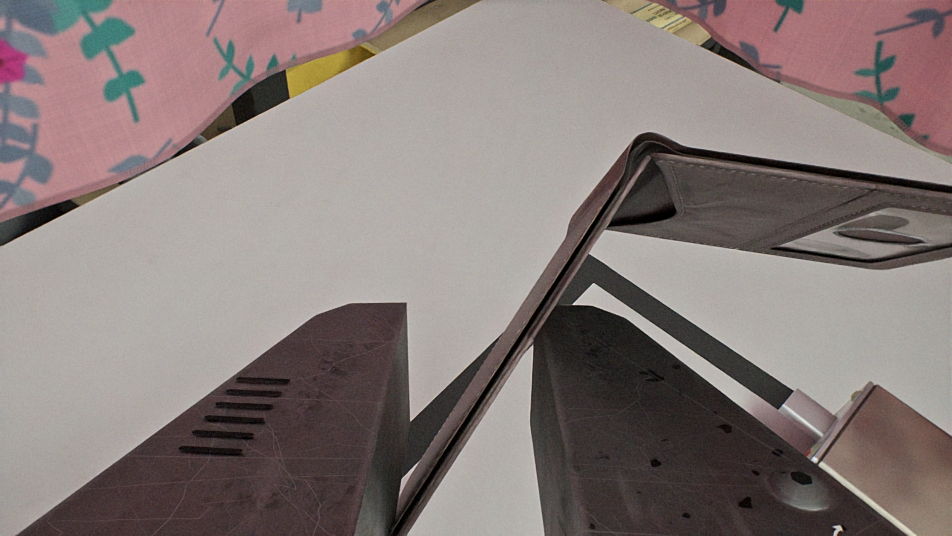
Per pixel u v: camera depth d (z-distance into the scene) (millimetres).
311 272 272
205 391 234
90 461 214
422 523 211
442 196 308
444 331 259
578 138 345
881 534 68
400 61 375
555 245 294
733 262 297
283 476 74
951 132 355
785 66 391
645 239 302
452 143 333
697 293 284
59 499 206
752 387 255
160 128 296
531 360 254
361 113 341
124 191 291
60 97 257
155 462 77
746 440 82
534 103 361
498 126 345
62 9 239
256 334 250
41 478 210
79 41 249
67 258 265
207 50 305
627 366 98
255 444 80
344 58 1189
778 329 275
